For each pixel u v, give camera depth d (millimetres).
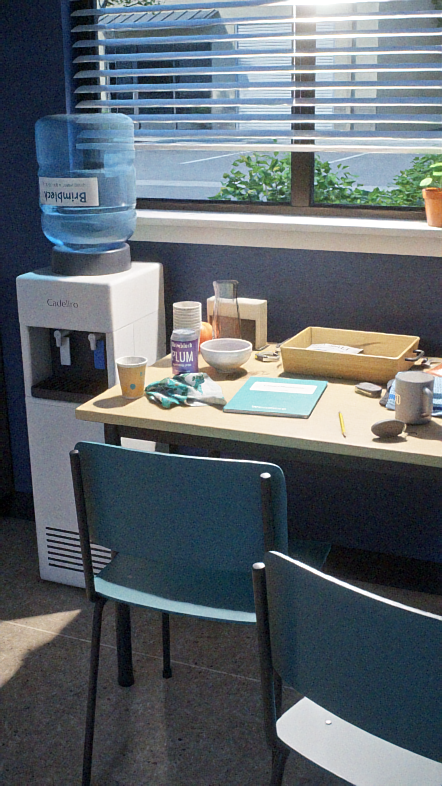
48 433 2715
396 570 2833
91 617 2708
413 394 1987
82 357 2734
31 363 2683
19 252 3028
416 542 2785
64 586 2880
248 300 2596
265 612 1369
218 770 2088
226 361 2346
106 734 2212
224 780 2057
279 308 2739
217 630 2635
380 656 1261
